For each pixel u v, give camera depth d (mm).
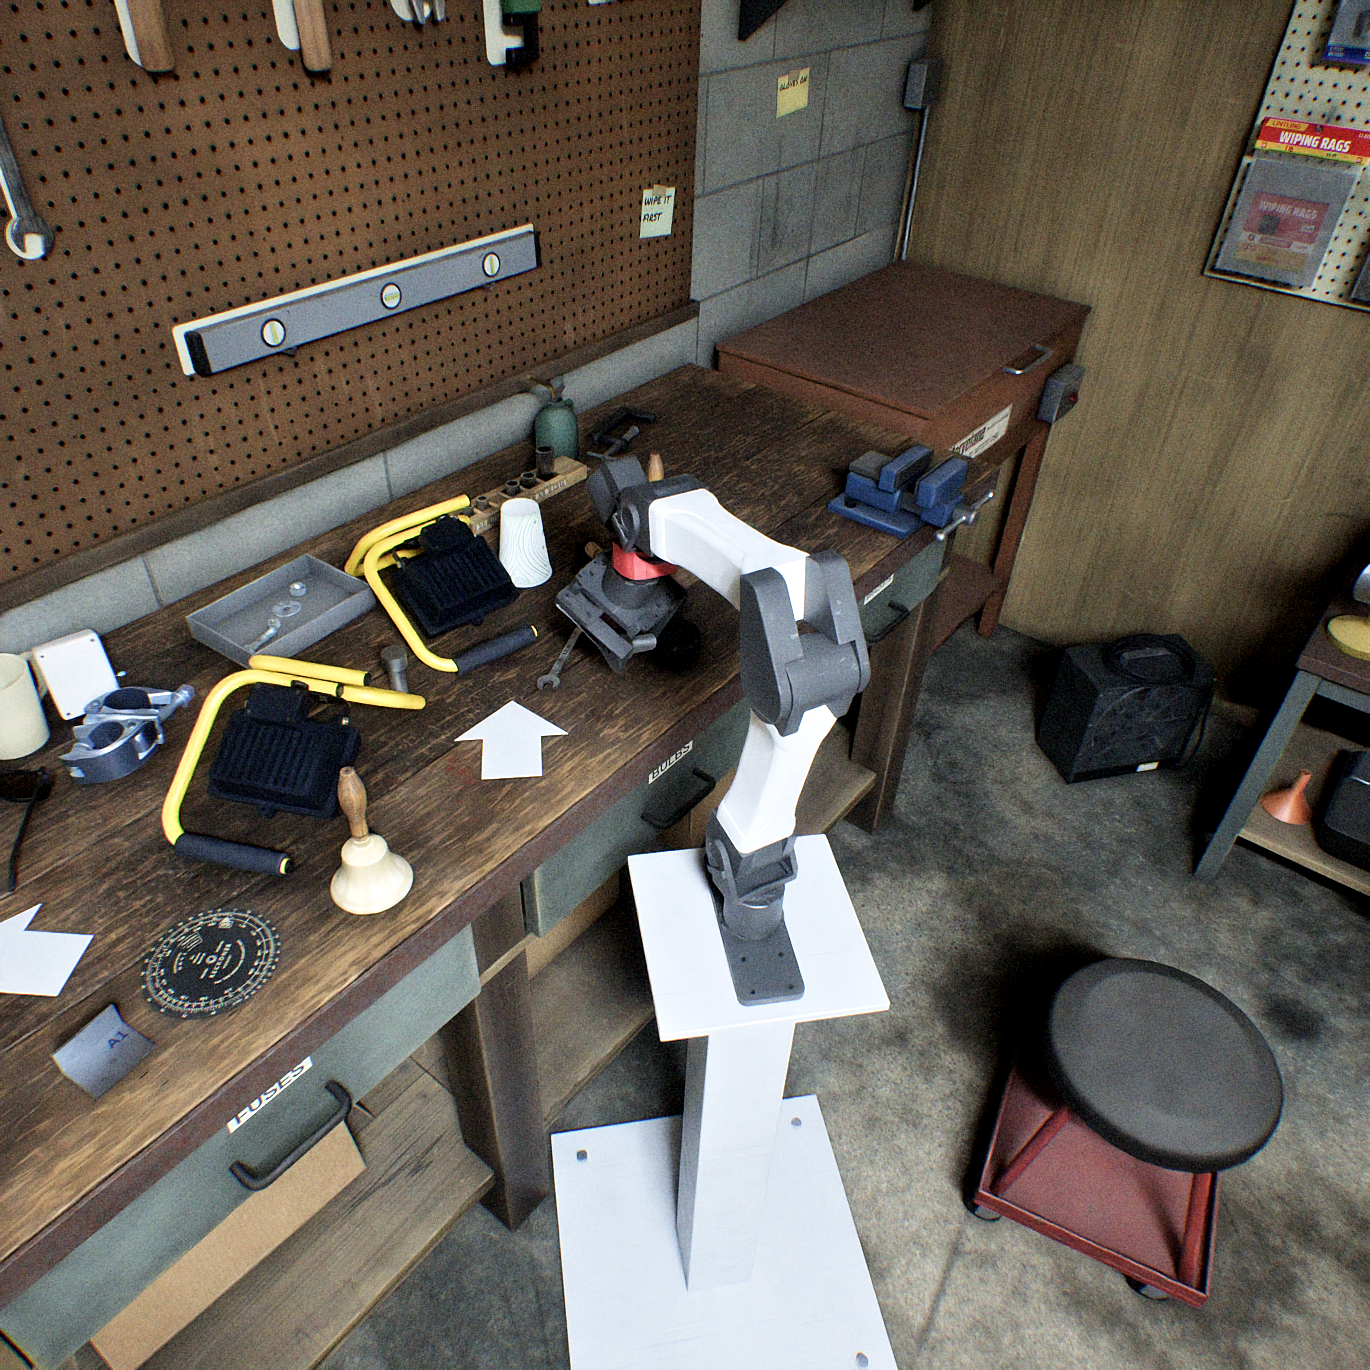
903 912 2216
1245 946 2174
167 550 1434
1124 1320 1613
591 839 1291
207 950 1013
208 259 1296
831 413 2016
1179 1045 1500
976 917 2212
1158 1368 1563
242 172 1284
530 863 1152
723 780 2059
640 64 1724
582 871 1307
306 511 1589
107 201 1178
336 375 1512
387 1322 1578
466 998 1212
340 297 1435
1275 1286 1658
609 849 1340
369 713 1296
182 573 1467
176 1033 946
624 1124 1818
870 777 2267
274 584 1481
